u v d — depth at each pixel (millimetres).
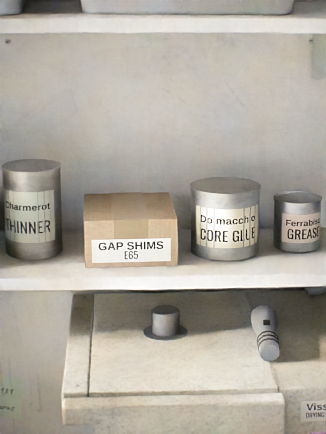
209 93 1655
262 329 1486
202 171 1686
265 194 1706
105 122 1651
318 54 1601
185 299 1683
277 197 1611
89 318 1595
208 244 1551
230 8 1387
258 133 1679
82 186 1674
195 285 1493
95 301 1666
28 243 1535
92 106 1643
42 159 1585
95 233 1499
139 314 1616
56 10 1444
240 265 1535
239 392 1367
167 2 1379
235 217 1537
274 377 1400
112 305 1651
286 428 1387
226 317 1610
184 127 1665
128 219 1501
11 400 1756
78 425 1321
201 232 1553
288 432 1389
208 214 1539
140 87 1642
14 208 1526
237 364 1442
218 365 1438
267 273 1503
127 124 1655
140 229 1506
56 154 1656
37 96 1630
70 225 1688
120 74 1634
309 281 1508
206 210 1539
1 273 1481
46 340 1735
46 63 1618
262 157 1690
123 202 1588
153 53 1631
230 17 1363
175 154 1675
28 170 1521
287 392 1374
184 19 1356
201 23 1359
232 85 1655
